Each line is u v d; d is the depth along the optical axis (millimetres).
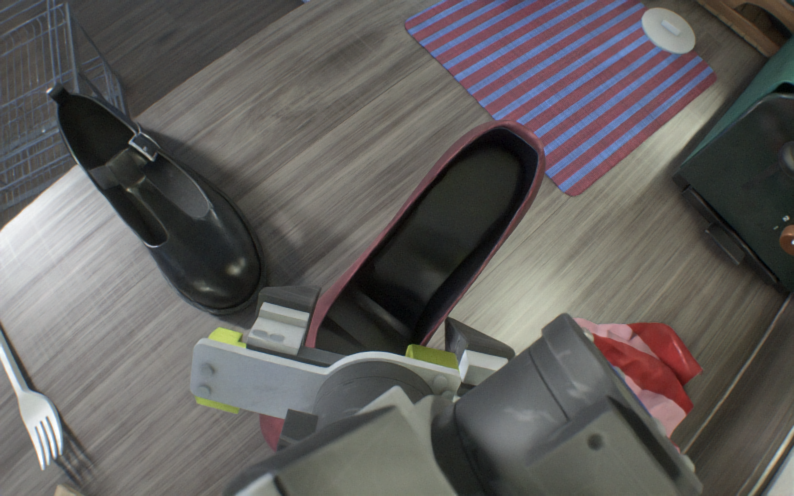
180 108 471
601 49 516
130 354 393
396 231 290
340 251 431
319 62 494
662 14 538
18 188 1344
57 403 374
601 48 516
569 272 433
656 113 492
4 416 366
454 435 111
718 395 402
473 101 486
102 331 397
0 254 413
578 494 83
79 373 384
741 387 389
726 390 404
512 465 98
